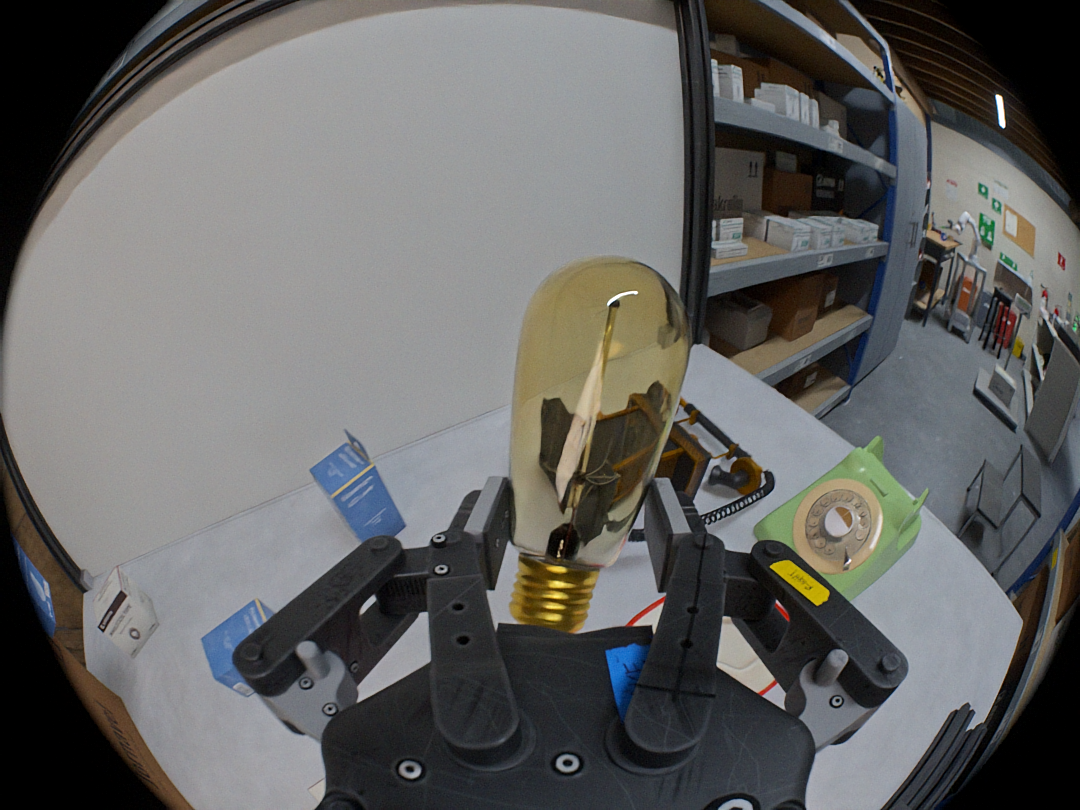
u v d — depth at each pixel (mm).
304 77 263
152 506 382
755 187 1092
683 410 632
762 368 1209
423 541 468
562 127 462
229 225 314
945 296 3019
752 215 1030
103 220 167
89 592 245
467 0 288
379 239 434
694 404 642
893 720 187
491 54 356
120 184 164
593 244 592
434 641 59
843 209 1261
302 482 540
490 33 335
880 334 1801
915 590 309
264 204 329
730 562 93
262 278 374
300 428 499
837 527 349
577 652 65
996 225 1902
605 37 394
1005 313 2154
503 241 520
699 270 678
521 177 480
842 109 1066
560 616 113
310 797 177
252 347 407
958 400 1750
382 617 92
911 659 239
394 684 55
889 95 777
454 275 512
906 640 263
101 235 175
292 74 251
